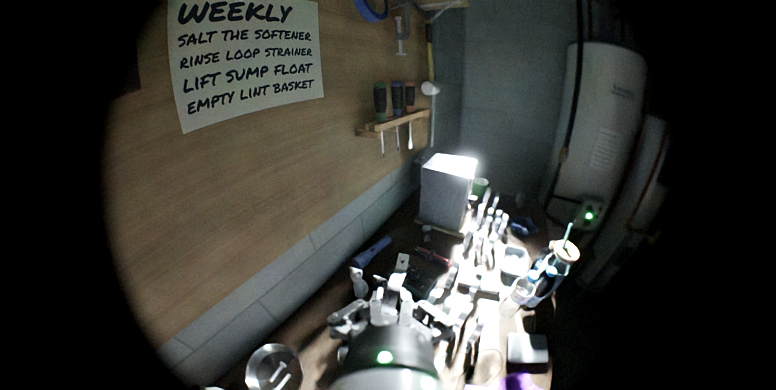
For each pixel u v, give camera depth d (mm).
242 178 269
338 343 365
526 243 615
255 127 271
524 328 344
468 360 308
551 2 811
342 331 150
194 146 189
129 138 102
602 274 779
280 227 354
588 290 872
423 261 604
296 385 248
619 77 477
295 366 289
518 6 981
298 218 392
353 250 642
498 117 1499
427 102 878
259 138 282
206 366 190
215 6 144
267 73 261
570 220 926
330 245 532
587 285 897
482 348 327
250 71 234
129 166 107
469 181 620
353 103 463
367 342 106
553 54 1011
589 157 755
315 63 336
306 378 274
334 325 155
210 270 225
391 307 233
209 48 166
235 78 217
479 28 1247
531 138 1398
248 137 264
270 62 258
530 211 784
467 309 379
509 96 1371
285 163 340
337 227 545
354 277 454
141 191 125
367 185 599
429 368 84
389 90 585
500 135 1552
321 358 325
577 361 545
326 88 380
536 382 209
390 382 65
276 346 311
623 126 551
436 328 156
